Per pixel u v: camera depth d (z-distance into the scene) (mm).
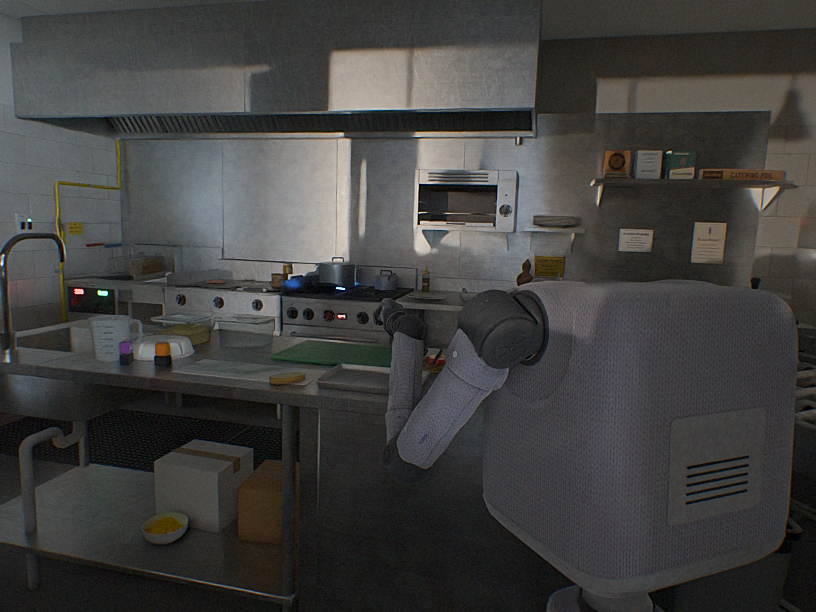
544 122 3955
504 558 1515
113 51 3523
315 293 3792
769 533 873
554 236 4043
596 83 3850
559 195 3997
